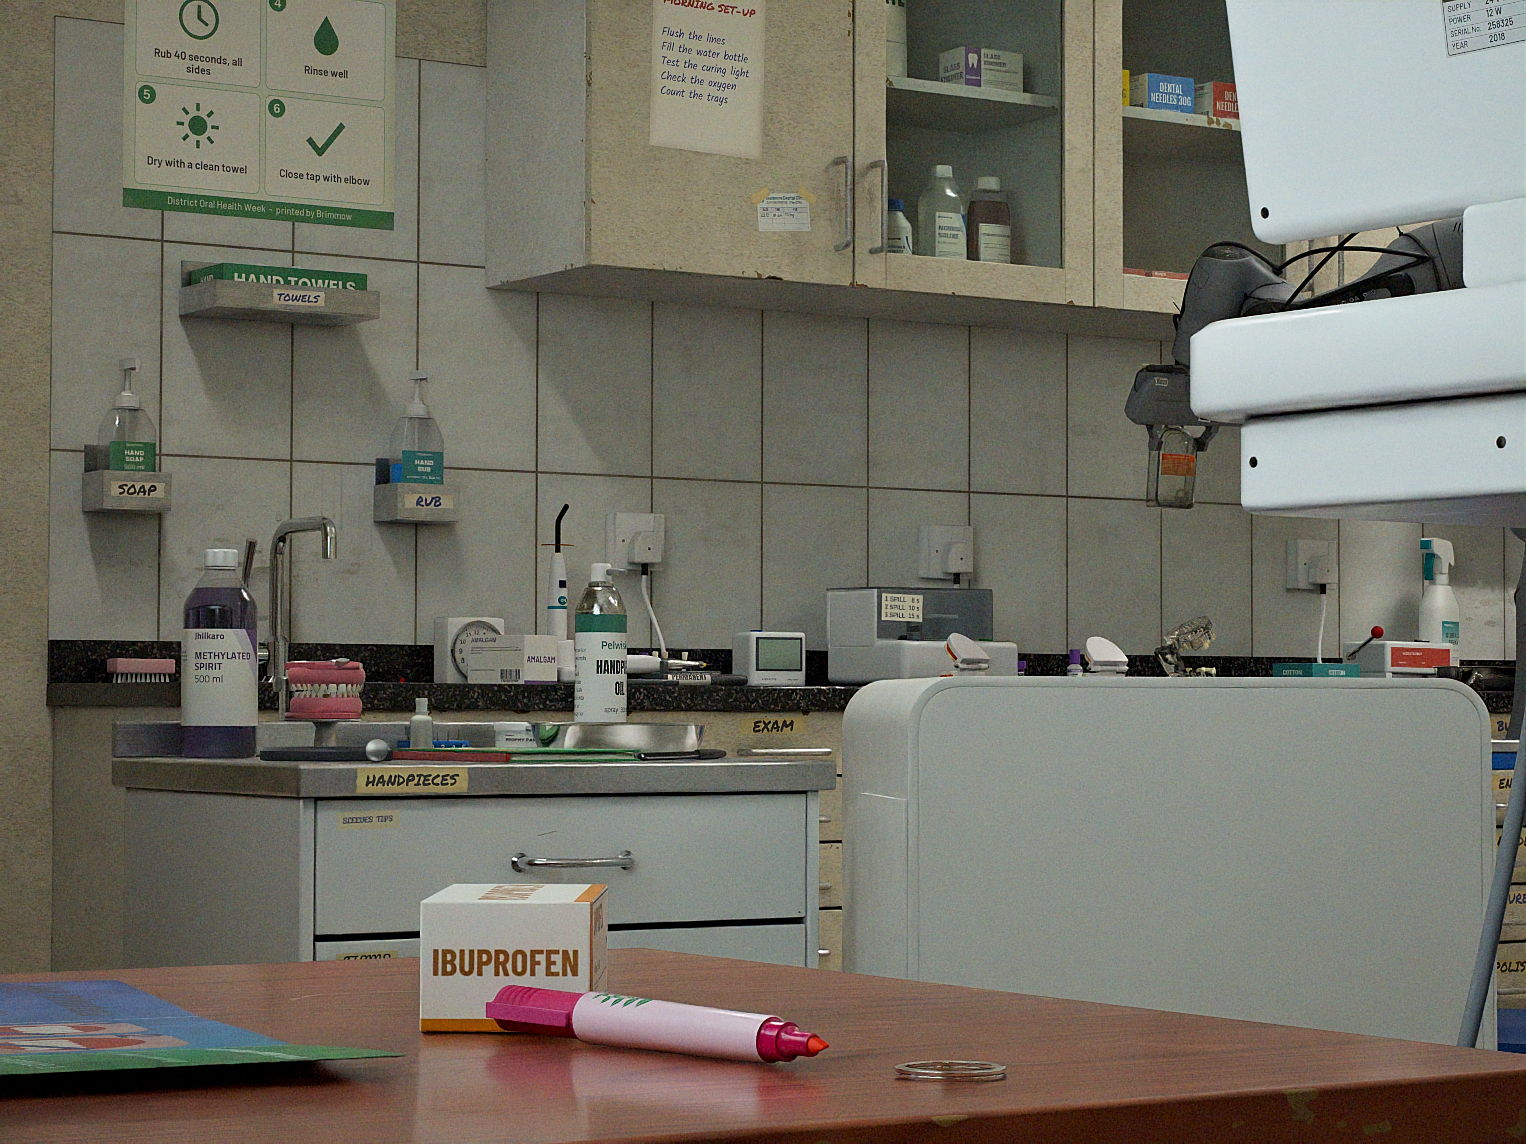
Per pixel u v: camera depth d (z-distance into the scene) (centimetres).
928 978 289.3
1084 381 558.9
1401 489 168.7
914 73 541.0
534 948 108.2
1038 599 552.3
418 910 296.4
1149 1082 94.7
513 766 300.3
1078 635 556.5
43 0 463.6
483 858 300.0
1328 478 172.8
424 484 483.4
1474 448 164.9
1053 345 555.6
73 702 452.0
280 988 125.3
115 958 440.1
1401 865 295.0
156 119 471.2
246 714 320.7
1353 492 171.4
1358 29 169.2
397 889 295.3
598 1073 96.5
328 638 483.0
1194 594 570.2
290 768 290.3
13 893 457.2
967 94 513.7
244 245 477.9
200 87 474.9
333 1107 88.2
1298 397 171.9
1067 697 291.9
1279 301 489.4
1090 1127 89.8
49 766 460.5
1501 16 161.7
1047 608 553.2
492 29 498.4
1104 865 291.7
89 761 449.4
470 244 497.5
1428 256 487.5
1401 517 182.3
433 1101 89.6
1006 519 549.3
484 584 496.9
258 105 479.6
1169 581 567.4
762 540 523.6
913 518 539.2
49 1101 89.3
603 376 509.0
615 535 505.5
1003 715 291.1
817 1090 92.4
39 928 459.0
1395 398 167.8
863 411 534.6
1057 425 555.6
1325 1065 99.3
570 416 505.7
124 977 130.1
